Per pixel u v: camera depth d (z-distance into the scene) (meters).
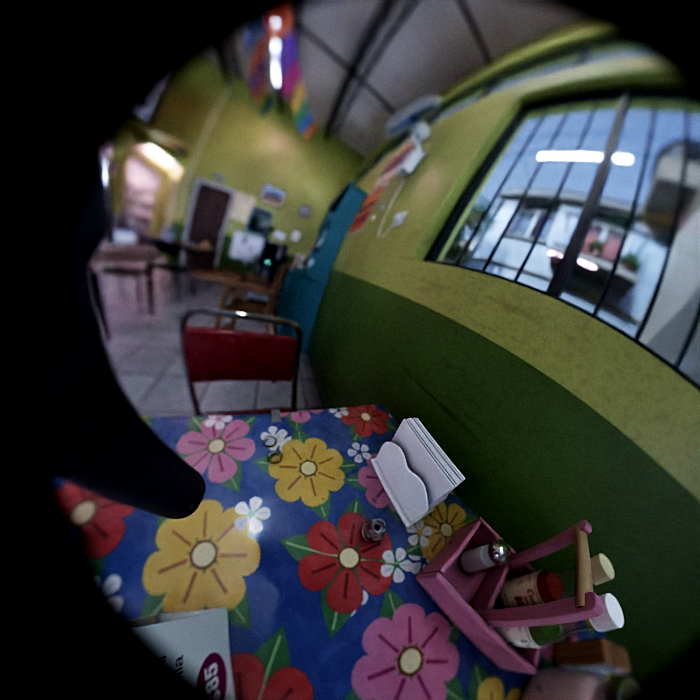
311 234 2.742
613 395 0.186
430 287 0.475
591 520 0.165
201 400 0.513
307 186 1.948
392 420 0.408
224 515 0.073
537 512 0.242
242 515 0.088
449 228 0.516
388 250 0.659
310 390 1.238
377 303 0.668
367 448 0.294
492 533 0.171
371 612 0.069
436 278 0.461
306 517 0.135
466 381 0.386
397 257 0.605
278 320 0.381
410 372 0.511
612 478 0.162
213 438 0.124
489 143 0.331
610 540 0.126
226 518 0.073
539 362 0.282
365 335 0.716
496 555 0.121
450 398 0.412
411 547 0.160
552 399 0.261
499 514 0.295
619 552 0.103
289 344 0.422
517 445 0.296
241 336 0.300
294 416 0.258
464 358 0.392
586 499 0.185
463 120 0.372
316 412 0.300
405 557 0.144
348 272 0.985
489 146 0.342
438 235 0.535
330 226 1.092
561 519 0.205
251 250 2.024
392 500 0.216
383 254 0.685
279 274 0.751
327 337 1.140
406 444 0.228
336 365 0.954
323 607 0.057
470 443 0.368
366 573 0.108
